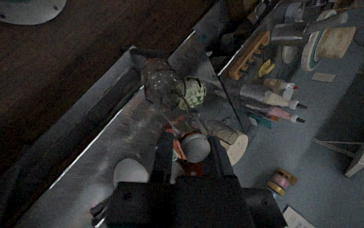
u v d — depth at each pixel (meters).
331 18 0.566
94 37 1.037
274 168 0.860
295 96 1.033
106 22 1.046
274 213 0.078
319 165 0.766
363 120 0.776
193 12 1.423
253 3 1.227
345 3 1.235
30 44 0.869
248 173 0.915
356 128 0.772
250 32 0.678
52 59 0.950
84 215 0.486
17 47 0.843
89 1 0.953
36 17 0.815
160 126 0.541
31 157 0.837
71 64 1.016
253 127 1.065
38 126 1.033
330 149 0.779
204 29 1.225
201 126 0.692
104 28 1.052
